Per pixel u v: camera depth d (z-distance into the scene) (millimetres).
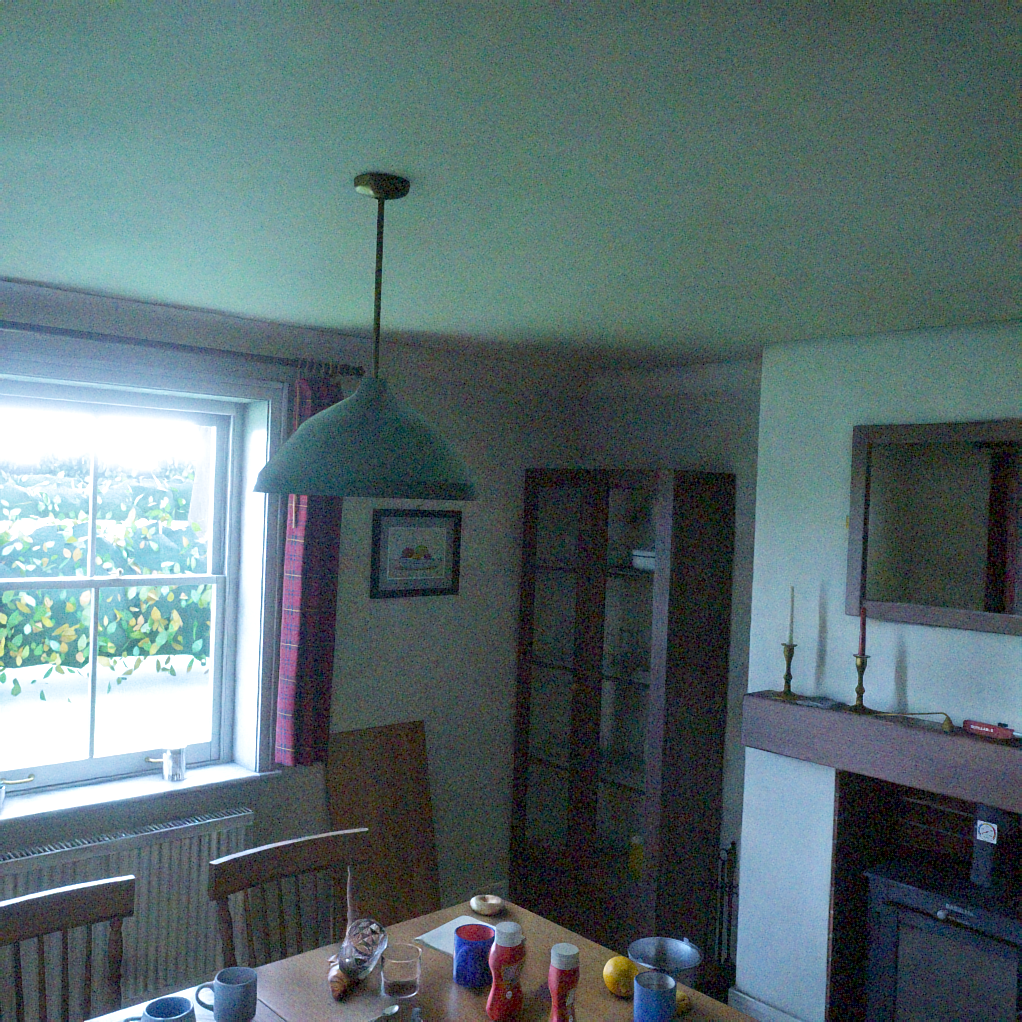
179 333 3305
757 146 1560
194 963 3335
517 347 3778
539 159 1660
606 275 2502
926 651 3014
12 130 1619
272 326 3457
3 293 2922
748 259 2282
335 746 3742
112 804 3193
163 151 1693
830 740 3074
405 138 1586
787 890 3343
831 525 3250
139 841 3194
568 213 1969
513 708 4383
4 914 2146
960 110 1390
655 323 3152
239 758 3644
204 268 2604
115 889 2298
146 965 3228
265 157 1704
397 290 2791
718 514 3938
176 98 1457
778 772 3376
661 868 3784
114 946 2290
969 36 1173
